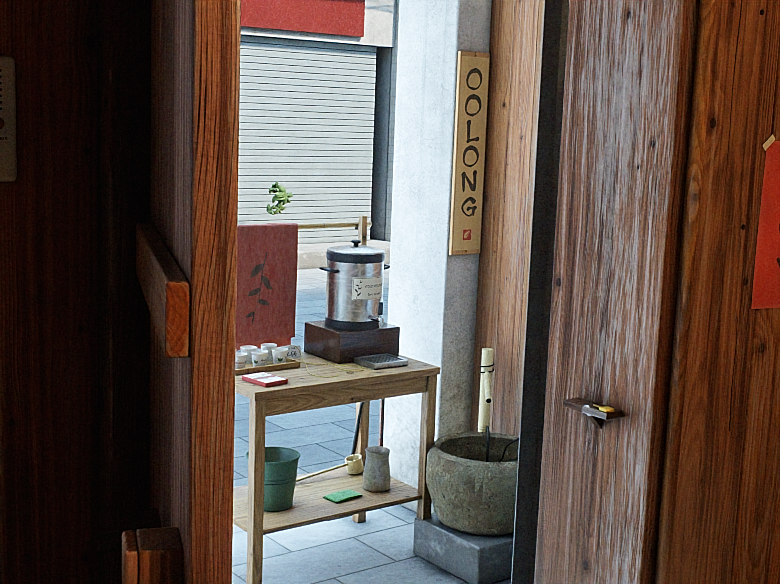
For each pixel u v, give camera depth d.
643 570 2.342
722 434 2.338
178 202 1.094
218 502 1.021
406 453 4.963
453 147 4.586
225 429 1.012
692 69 2.199
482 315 4.764
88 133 1.515
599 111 2.348
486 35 4.604
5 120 1.422
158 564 1.059
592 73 2.356
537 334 2.615
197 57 0.953
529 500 2.683
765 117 2.256
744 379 2.344
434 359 4.760
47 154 1.485
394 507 5.007
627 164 2.296
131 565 1.052
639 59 2.253
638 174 2.275
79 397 1.563
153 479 1.501
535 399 2.643
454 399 4.797
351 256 4.334
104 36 1.488
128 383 1.564
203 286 0.986
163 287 0.995
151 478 1.544
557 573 2.539
